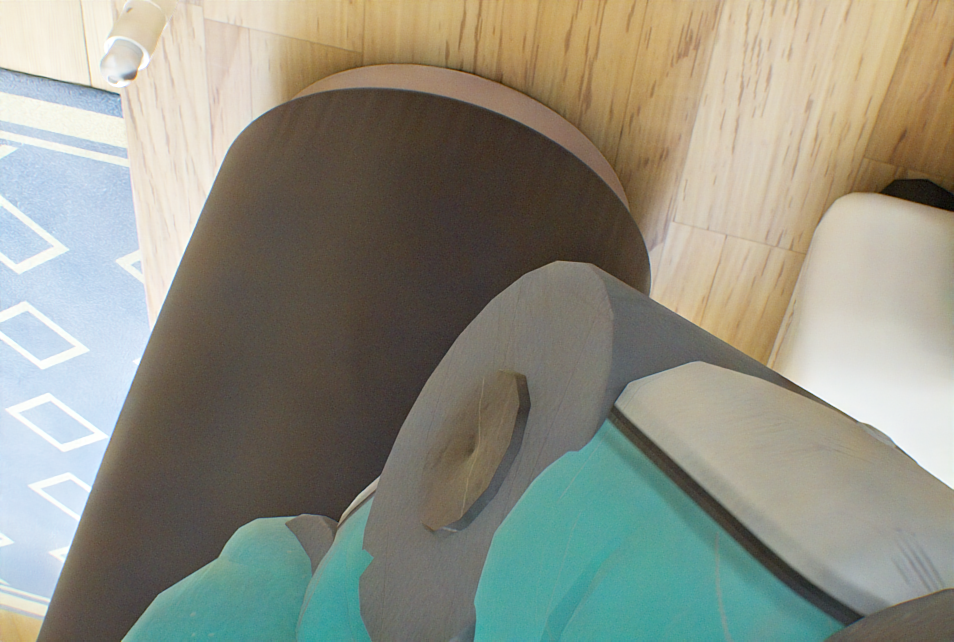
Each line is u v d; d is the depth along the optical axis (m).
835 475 0.073
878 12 0.407
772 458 0.076
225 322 0.411
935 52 0.412
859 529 0.069
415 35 0.452
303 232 0.419
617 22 0.431
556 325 0.095
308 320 0.403
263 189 0.435
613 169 0.474
